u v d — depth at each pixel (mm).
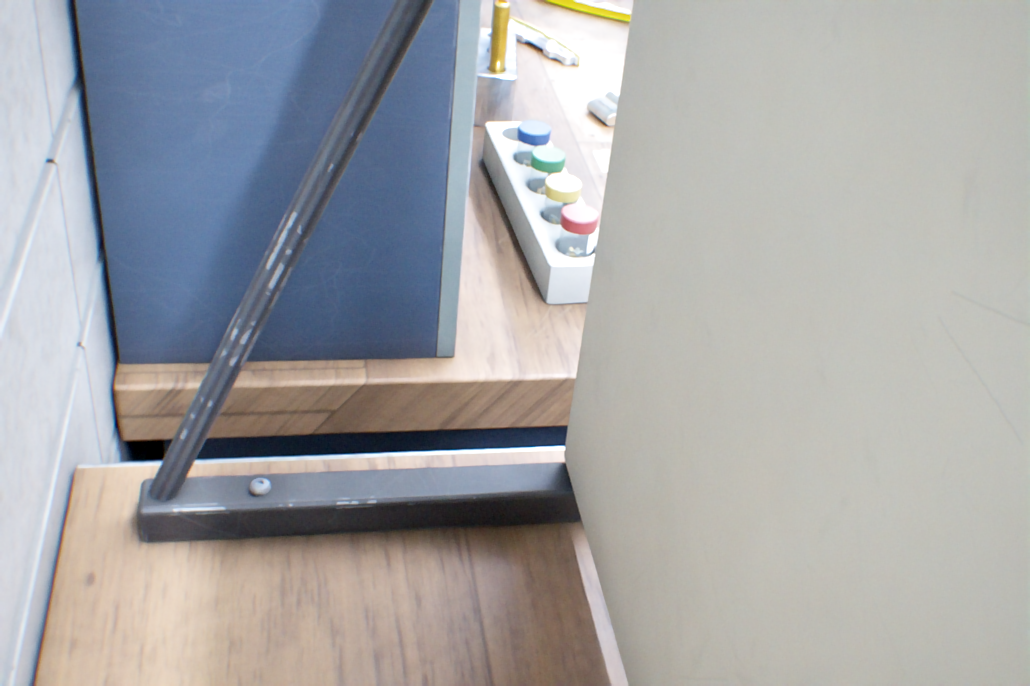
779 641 292
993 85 197
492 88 920
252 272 627
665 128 376
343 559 496
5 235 412
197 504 485
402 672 452
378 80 392
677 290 367
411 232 631
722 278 328
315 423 671
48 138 486
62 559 477
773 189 291
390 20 383
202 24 542
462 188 620
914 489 226
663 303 382
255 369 657
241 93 566
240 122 575
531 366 689
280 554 494
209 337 646
